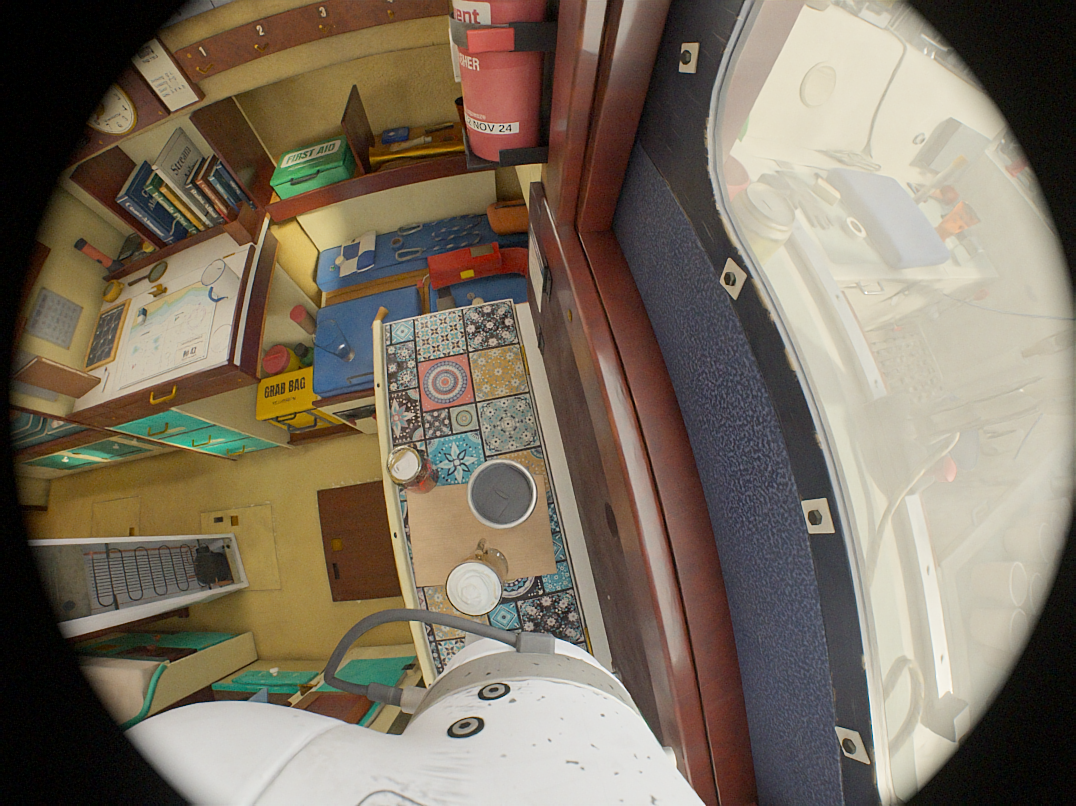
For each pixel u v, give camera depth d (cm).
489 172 102.6
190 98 38.6
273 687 81.3
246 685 80.2
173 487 123.0
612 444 26.1
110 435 88.1
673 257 22.1
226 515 123.0
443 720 5.7
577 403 39.5
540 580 52.9
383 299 106.0
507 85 23.6
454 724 5.3
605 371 26.8
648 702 28.7
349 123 68.2
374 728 57.1
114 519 112.4
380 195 98.9
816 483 13.1
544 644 9.1
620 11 12.5
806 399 13.4
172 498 121.2
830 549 12.3
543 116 30.9
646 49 14.8
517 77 23.1
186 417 78.2
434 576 51.4
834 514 12.1
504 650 9.2
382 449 56.0
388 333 64.1
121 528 111.8
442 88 85.9
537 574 52.7
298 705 61.0
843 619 11.2
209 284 61.7
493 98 24.8
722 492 21.6
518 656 8.6
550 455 59.2
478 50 19.4
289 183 76.5
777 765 14.6
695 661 20.4
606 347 27.5
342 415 110.8
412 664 91.1
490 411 60.8
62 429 76.3
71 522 106.7
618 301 28.6
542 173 39.4
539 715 5.6
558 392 51.4
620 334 27.7
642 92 17.7
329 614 116.1
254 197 72.1
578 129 21.2
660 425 25.6
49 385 47.8
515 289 109.5
